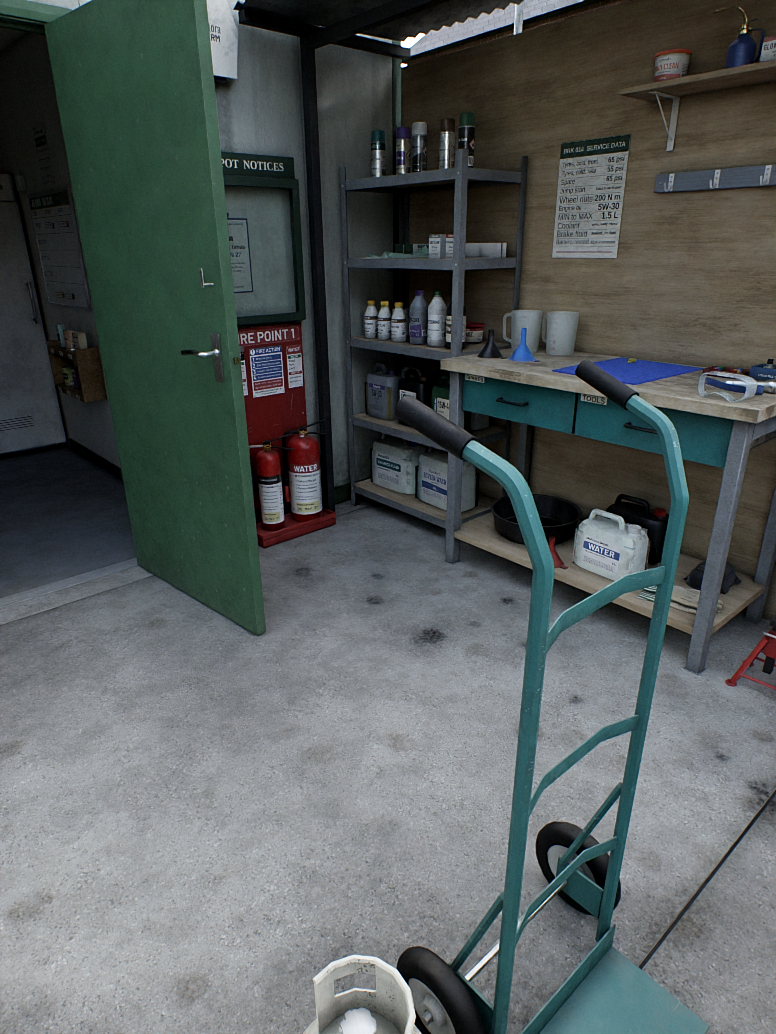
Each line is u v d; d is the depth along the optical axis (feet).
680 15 7.212
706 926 4.560
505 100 9.056
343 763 6.031
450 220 10.303
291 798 5.656
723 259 7.529
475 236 10.026
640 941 4.467
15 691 7.065
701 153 7.413
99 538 10.736
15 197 13.616
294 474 10.631
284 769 5.970
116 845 5.231
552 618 8.318
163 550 9.048
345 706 6.776
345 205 10.078
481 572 9.501
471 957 4.379
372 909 4.703
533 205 9.155
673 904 4.714
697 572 7.924
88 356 12.359
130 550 10.298
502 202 9.515
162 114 6.293
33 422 14.946
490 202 9.667
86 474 13.777
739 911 4.659
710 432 6.492
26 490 12.906
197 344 7.025
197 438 7.584
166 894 4.830
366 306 11.265
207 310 6.723
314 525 10.860
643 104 7.736
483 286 10.159
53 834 5.335
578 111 8.336
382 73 10.209
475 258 9.121
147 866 5.050
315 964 4.348
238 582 7.908
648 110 7.712
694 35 7.162
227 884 4.900
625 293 8.498
